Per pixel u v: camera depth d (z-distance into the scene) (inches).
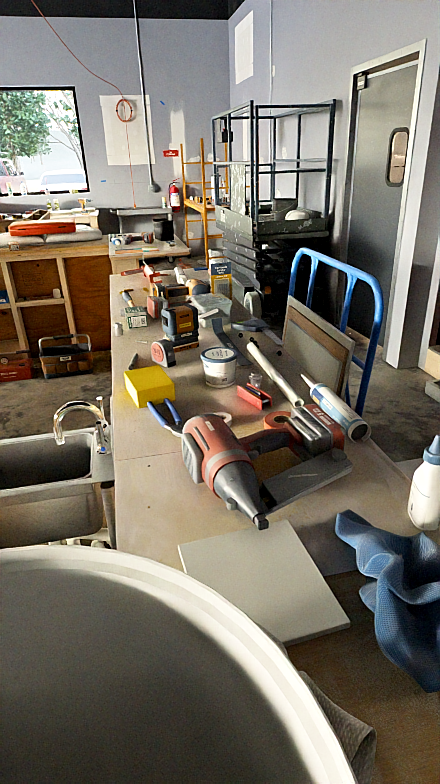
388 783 18.64
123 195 300.93
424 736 20.09
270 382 52.14
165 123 288.98
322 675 22.59
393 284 140.45
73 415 125.50
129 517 33.11
